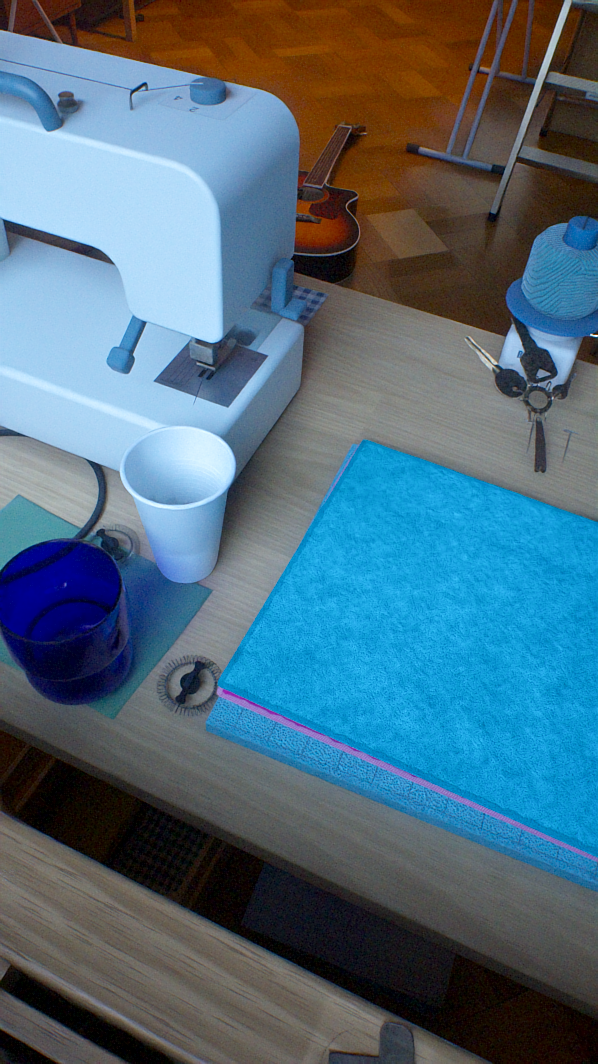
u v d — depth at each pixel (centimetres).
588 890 49.3
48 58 54.9
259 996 30.9
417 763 52.3
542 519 66.3
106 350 67.0
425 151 266.6
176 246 50.4
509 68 322.5
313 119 282.1
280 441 73.1
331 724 53.7
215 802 51.7
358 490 67.4
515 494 68.0
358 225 220.1
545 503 69.8
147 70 54.3
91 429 65.4
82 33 324.7
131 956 31.6
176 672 57.6
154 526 56.2
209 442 58.0
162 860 116.5
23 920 32.2
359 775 51.9
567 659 57.6
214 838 102.8
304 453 72.3
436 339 83.9
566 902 48.8
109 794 122.3
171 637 59.4
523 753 53.0
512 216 245.6
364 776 51.9
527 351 75.0
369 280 219.3
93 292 72.1
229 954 31.8
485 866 49.9
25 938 31.8
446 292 217.5
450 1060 29.8
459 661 57.1
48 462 70.0
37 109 46.6
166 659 58.2
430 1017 107.2
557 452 74.0
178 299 53.6
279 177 53.6
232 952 31.9
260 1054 29.7
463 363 81.6
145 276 53.3
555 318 73.7
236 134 49.4
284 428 74.2
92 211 51.2
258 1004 30.7
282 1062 29.5
